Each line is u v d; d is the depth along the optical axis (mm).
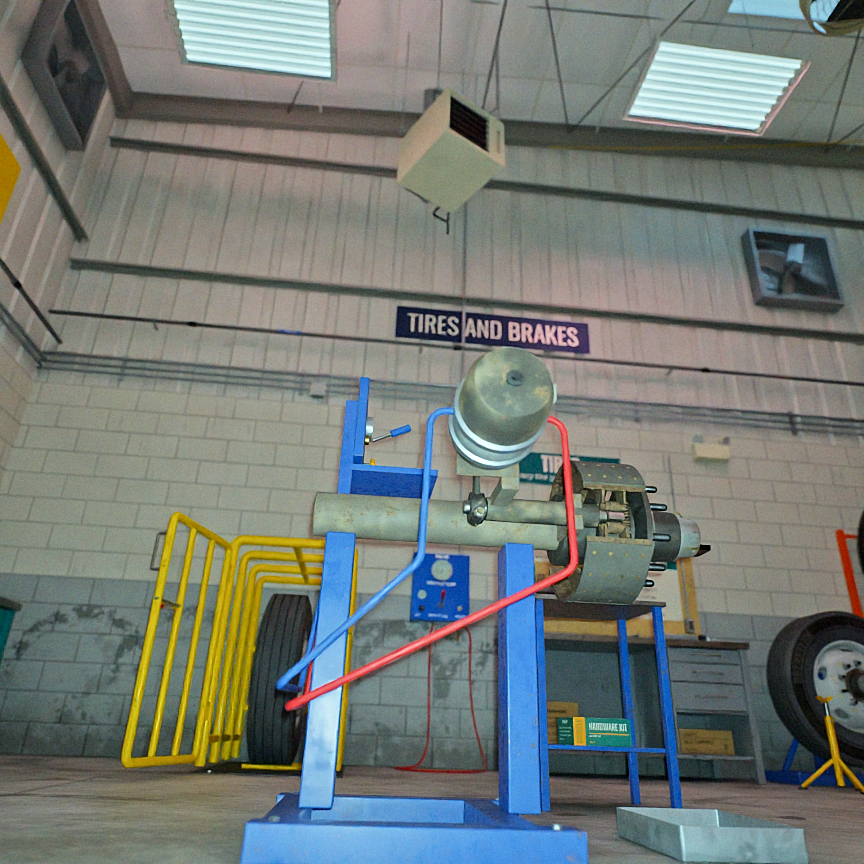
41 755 4535
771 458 6173
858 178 7888
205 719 3564
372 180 7039
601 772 4921
